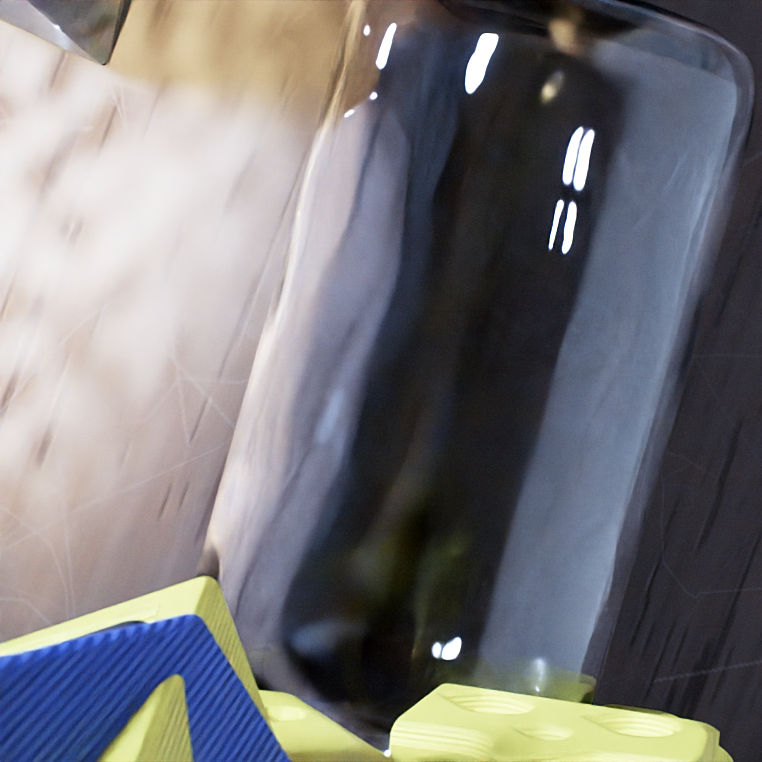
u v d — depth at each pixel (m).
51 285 0.222
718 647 0.236
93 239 0.223
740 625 0.237
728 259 0.233
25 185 0.221
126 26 0.221
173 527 0.226
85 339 0.223
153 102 0.222
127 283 0.224
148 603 0.114
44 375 0.223
